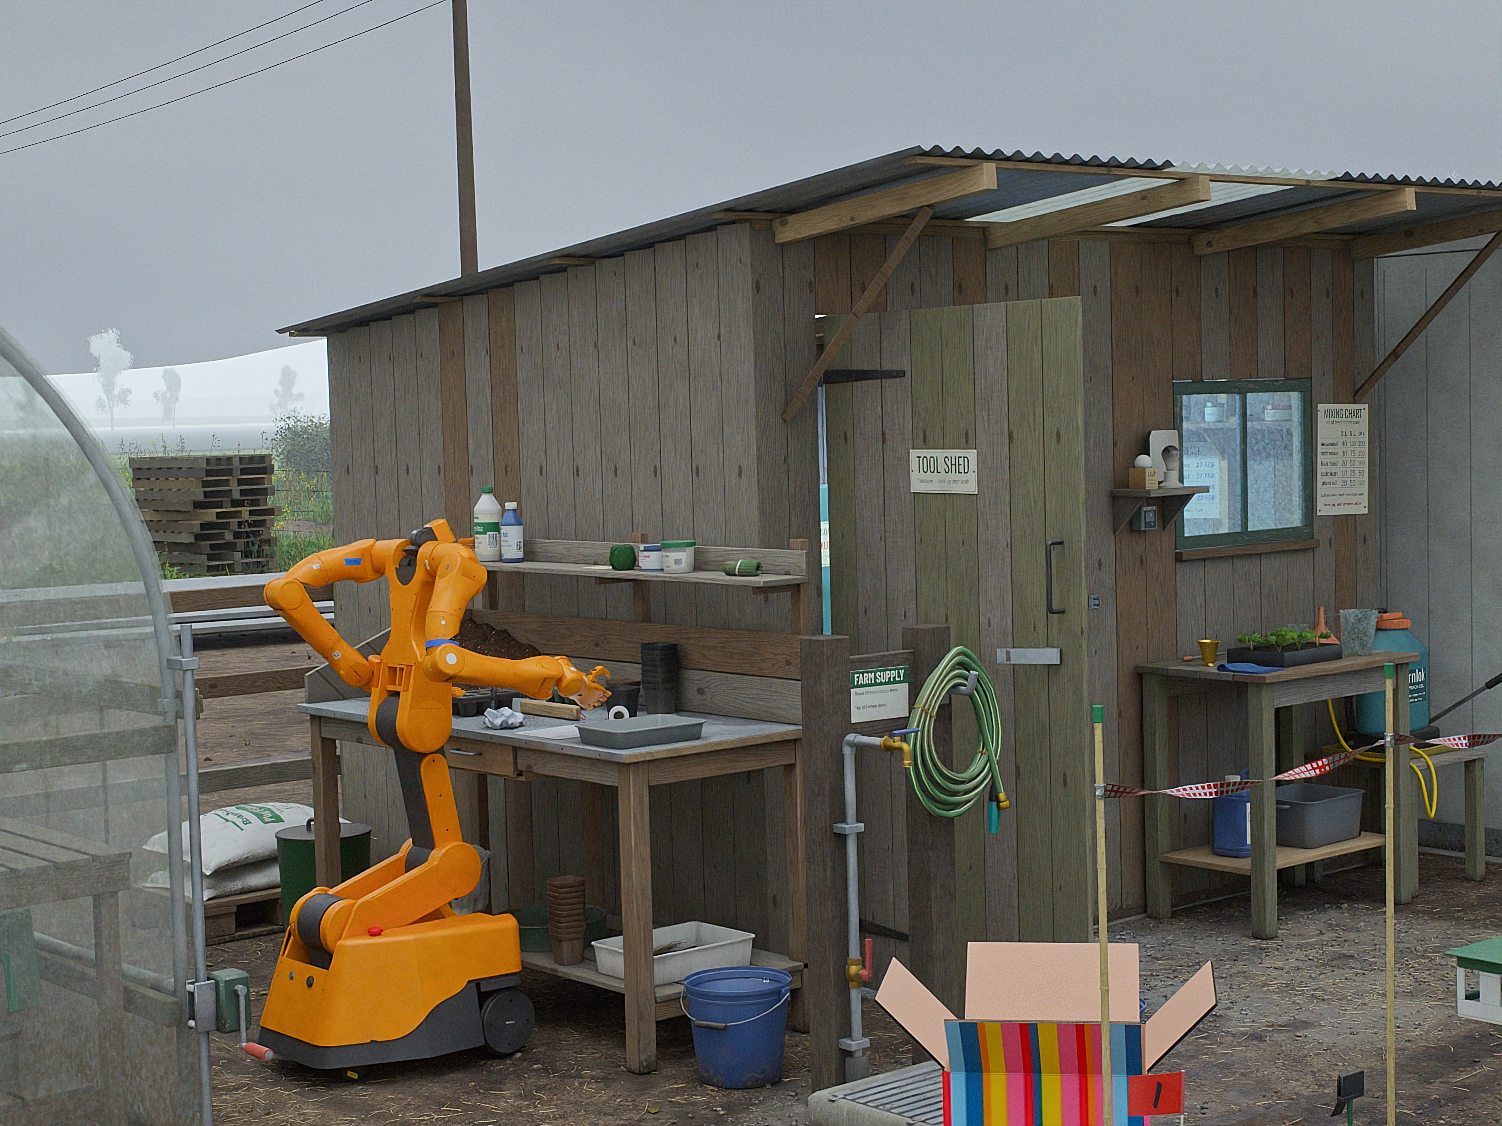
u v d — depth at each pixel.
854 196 6.915
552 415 7.798
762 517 7.067
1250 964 7.484
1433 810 8.335
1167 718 8.129
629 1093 6.263
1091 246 7.940
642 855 6.403
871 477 7.012
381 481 8.614
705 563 7.072
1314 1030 6.685
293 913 6.572
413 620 6.628
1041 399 6.361
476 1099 6.245
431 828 6.686
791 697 6.809
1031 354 6.384
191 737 5.365
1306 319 8.685
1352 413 8.875
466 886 6.713
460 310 8.161
